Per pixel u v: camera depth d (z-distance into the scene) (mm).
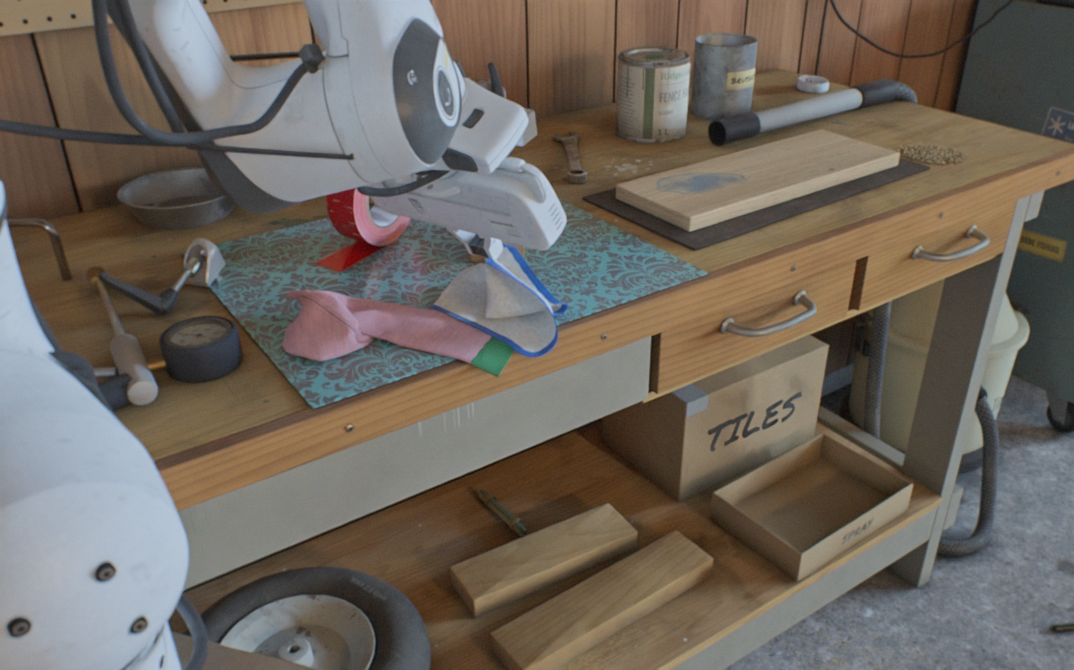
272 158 625
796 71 1859
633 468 1785
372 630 1345
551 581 1513
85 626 319
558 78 1536
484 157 713
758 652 1690
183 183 1228
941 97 2179
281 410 791
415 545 1603
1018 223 1450
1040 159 1339
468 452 969
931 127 1478
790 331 1211
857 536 1588
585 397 1039
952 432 1643
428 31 647
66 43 1109
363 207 1032
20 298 413
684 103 1418
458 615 1462
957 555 1890
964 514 2015
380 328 905
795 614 1562
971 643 1703
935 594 1811
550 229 790
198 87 578
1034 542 1936
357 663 1308
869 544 1604
